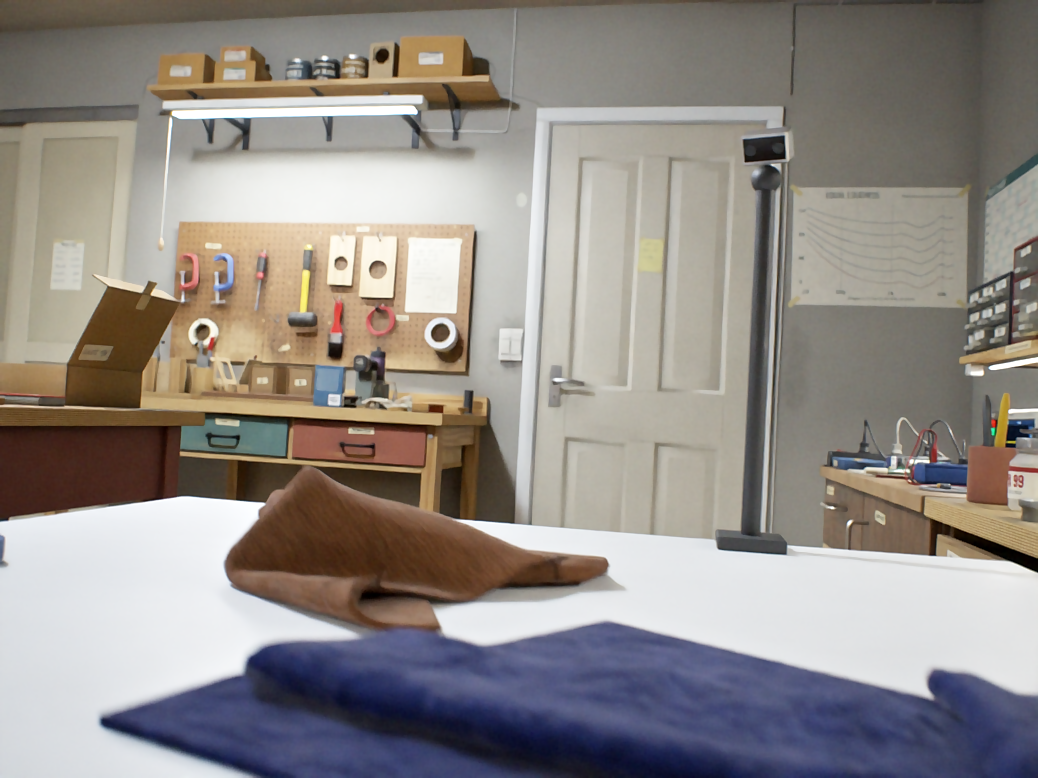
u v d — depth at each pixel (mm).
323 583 445
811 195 3100
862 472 1870
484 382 3295
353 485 3375
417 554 509
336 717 290
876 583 635
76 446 1370
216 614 437
